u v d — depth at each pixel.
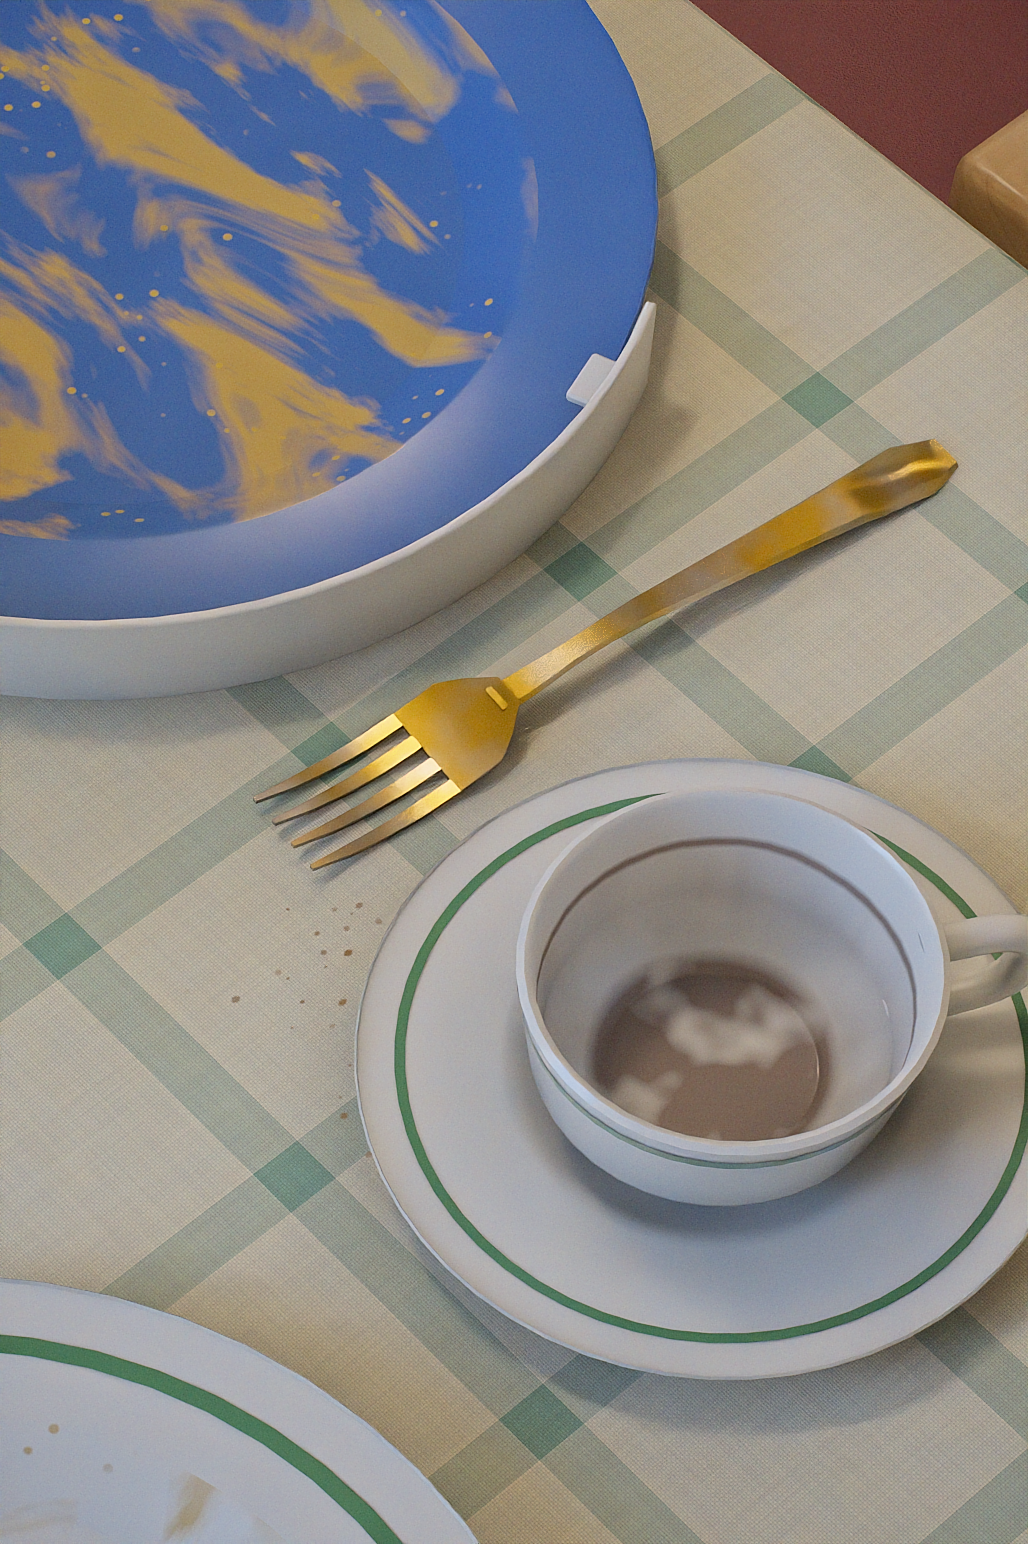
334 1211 0.753
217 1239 0.749
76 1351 0.716
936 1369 0.740
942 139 1.236
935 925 0.713
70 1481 0.713
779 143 0.889
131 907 0.785
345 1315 0.742
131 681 0.802
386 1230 0.751
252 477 0.831
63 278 0.858
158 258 0.861
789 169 0.885
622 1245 0.735
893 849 0.778
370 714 0.809
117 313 0.854
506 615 0.823
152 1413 0.712
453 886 0.771
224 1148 0.759
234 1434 0.710
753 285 0.868
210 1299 0.743
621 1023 0.763
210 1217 0.752
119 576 0.803
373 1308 0.743
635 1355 0.722
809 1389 0.737
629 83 0.869
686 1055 0.760
